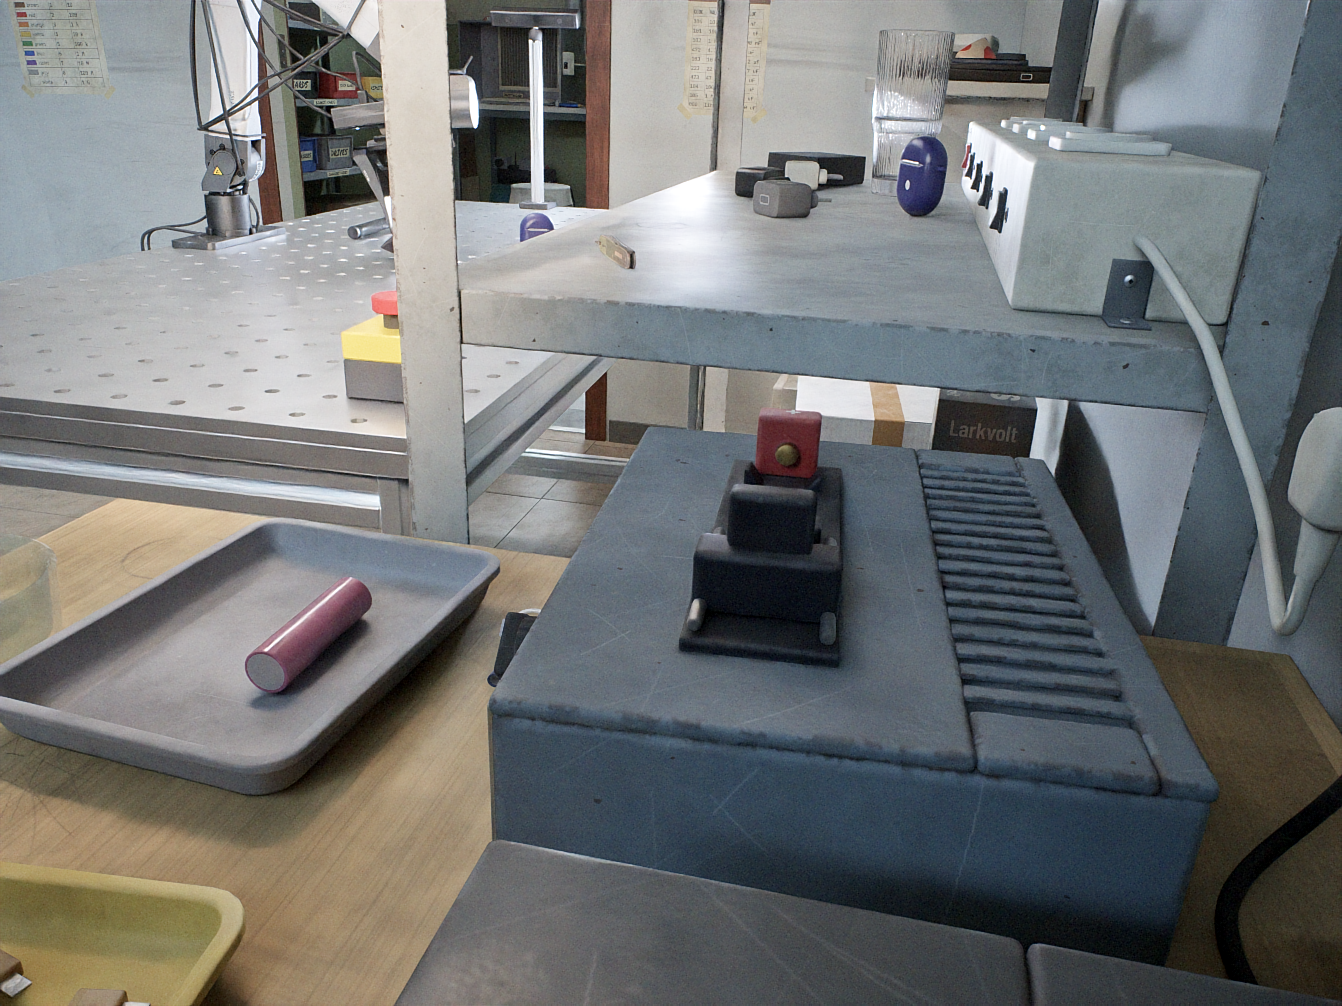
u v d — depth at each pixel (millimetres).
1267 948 293
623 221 814
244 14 1396
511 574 496
